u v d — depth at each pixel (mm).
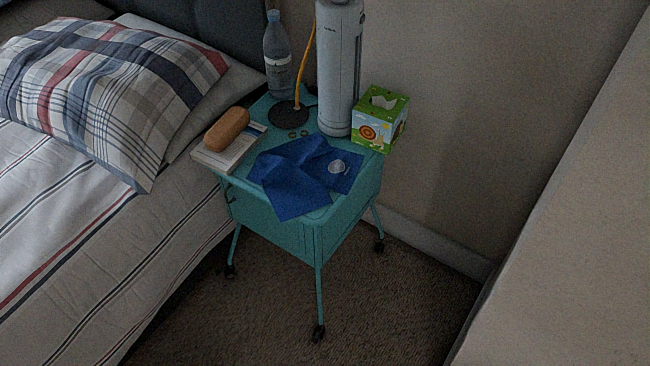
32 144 1398
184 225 1441
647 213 664
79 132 1304
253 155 1301
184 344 1651
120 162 1273
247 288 1782
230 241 1857
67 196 1268
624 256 738
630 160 625
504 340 1112
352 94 1233
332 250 1445
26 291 1110
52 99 1322
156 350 1639
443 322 1693
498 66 1156
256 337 1664
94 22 1531
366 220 1958
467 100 1277
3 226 1212
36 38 1507
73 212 1234
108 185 1307
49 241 1184
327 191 1213
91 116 1285
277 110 1395
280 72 1362
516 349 1108
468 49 1172
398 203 1776
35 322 1122
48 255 1163
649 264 721
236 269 1833
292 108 1399
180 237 1442
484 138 1331
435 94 1327
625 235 710
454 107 1318
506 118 1243
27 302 1108
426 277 1805
